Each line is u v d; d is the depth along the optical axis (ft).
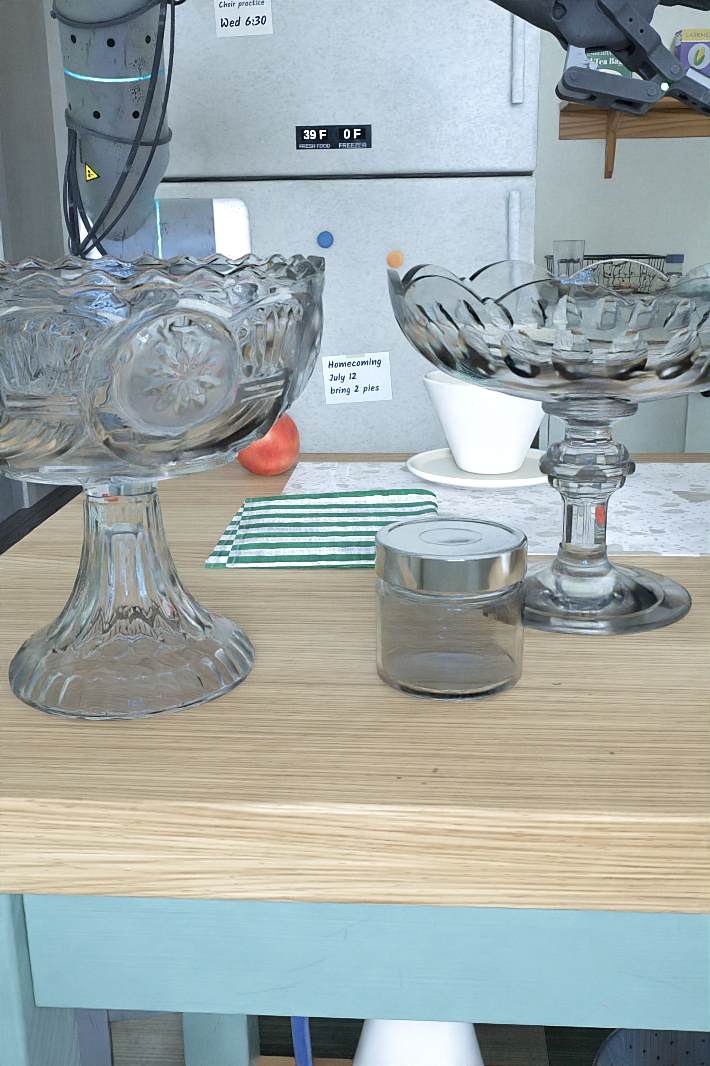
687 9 9.076
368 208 7.225
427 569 1.637
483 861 1.416
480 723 1.637
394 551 1.666
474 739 1.587
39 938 1.713
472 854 1.414
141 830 1.438
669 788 1.444
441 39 6.908
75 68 3.639
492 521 1.811
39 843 1.454
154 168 3.870
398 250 7.286
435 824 1.405
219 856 1.441
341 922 1.666
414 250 7.279
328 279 7.371
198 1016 3.780
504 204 7.158
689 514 2.737
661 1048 3.672
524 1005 1.685
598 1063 3.460
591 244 9.649
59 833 1.448
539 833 1.399
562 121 9.338
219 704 1.714
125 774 1.501
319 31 6.944
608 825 1.389
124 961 1.714
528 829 1.398
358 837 1.419
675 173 9.437
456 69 6.951
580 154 9.448
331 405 7.609
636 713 1.662
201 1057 3.828
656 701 1.702
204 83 7.078
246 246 4.053
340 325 7.451
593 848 1.399
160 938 1.697
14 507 14.416
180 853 1.444
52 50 15.527
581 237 9.638
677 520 2.685
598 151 9.431
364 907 1.656
